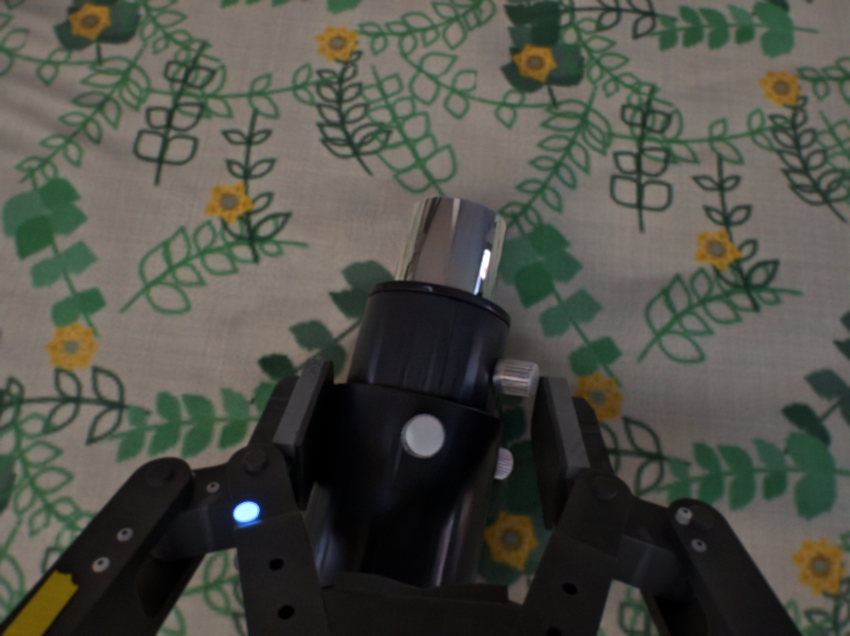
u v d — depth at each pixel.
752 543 0.183
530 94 0.224
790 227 0.212
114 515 0.106
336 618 0.092
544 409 0.149
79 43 0.224
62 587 0.093
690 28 0.234
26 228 0.204
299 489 0.134
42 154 0.211
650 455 0.189
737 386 0.196
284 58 0.225
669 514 0.114
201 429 0.187
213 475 0.123
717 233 0.211
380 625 0.092
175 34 0.227
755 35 0.235
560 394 0.148
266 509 0.109
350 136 0.217
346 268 0.203
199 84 0.221
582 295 0.203
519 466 0.187
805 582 0.180
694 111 0.224
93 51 0.224
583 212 0.211
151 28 0.227
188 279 0.200
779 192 0.216
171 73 0.222
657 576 0.116
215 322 0.197
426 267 0.161
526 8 0.235
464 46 0.229
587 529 0.110
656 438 0.191
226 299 0.199
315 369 0.152
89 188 0.208
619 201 0.213
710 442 0.191
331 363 0.158
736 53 0.232
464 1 0.235
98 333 0.194
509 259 0.206
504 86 0.225
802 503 0.186
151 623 0.108
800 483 0.188
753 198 0.215
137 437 0.186
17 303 0.196
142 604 0.111
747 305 0.204
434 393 0.145
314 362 0.155
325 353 0.195
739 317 0.202
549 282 0.204
